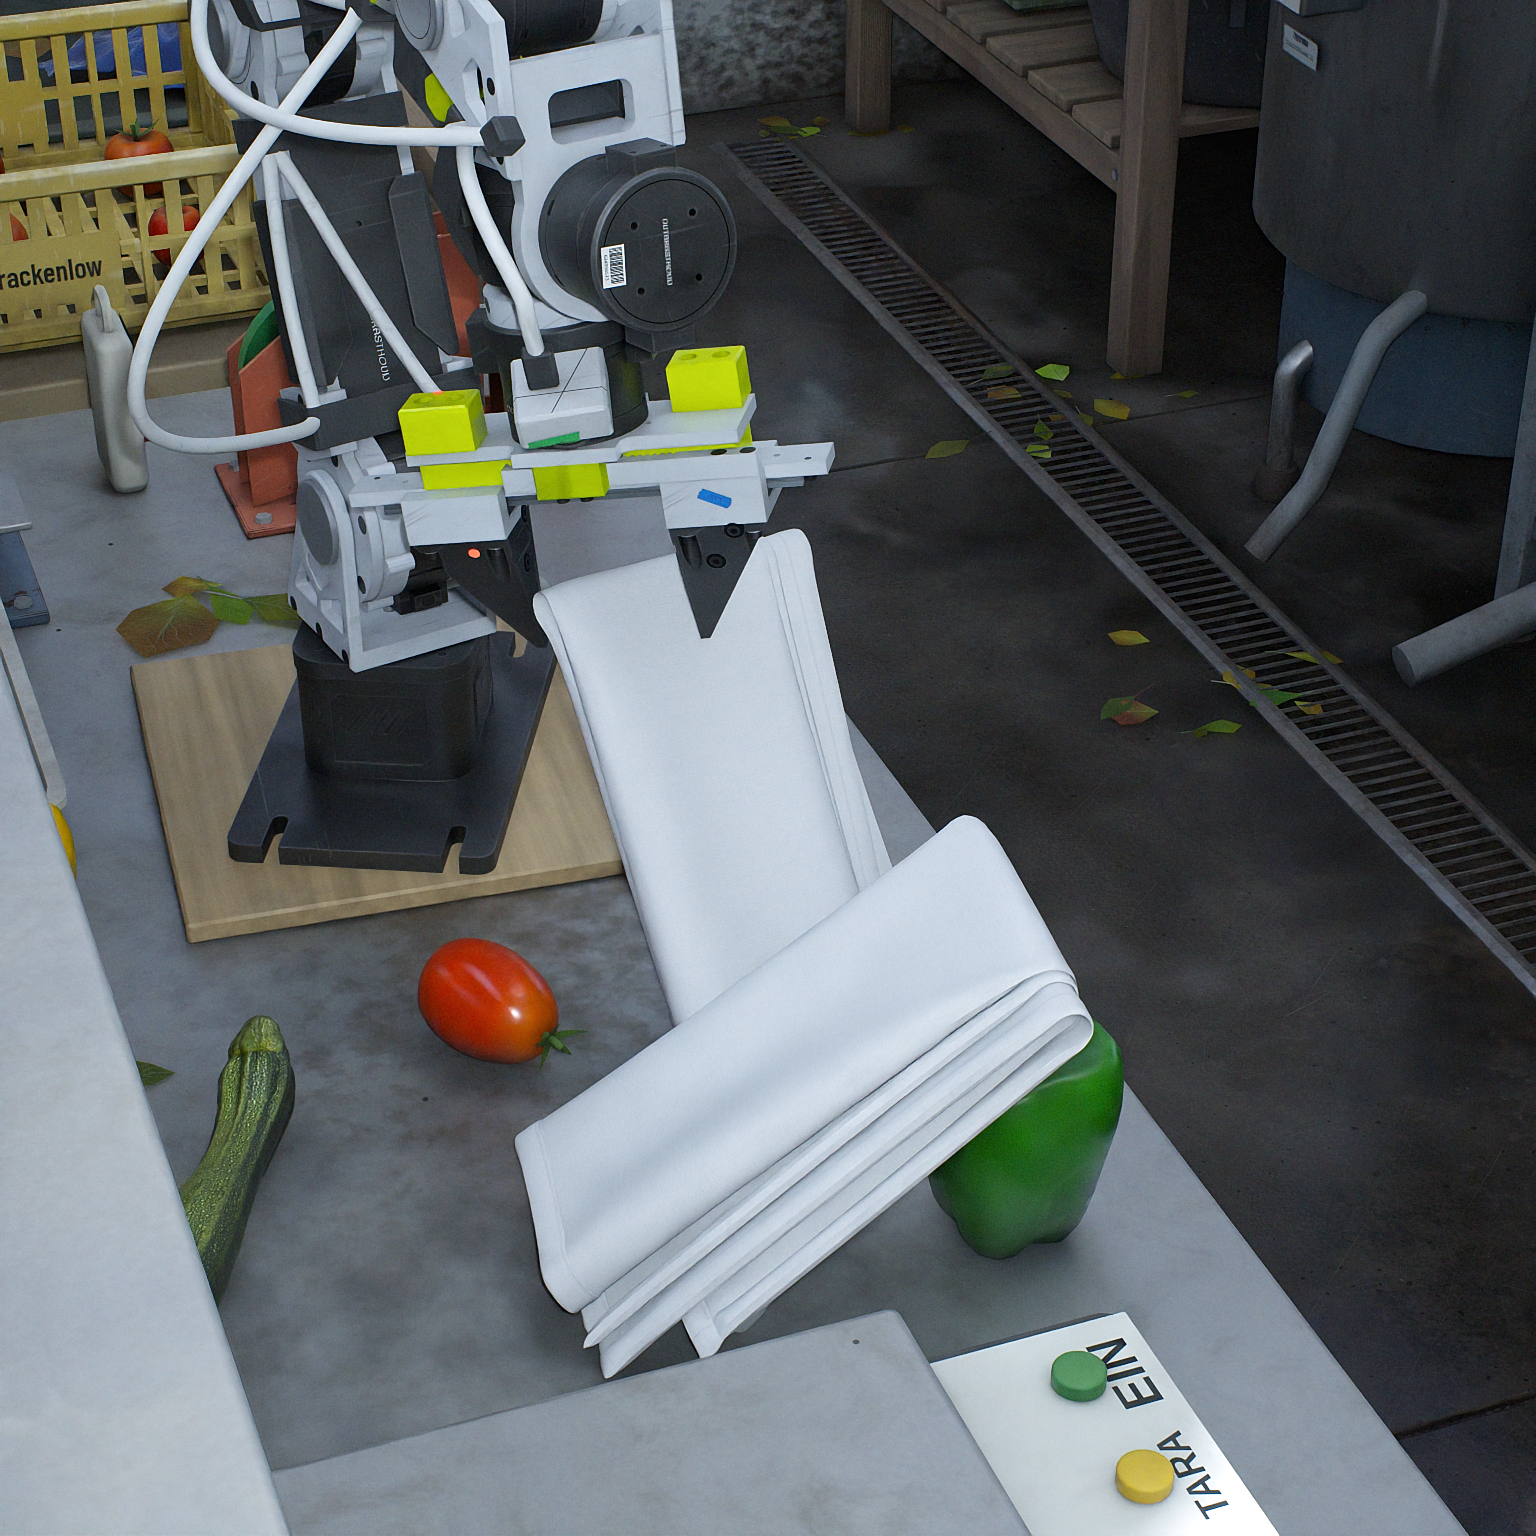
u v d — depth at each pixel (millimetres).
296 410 1420
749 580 1347
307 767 1529
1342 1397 1194
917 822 1528
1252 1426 1181
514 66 1156
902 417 3885
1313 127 3424
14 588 1708
